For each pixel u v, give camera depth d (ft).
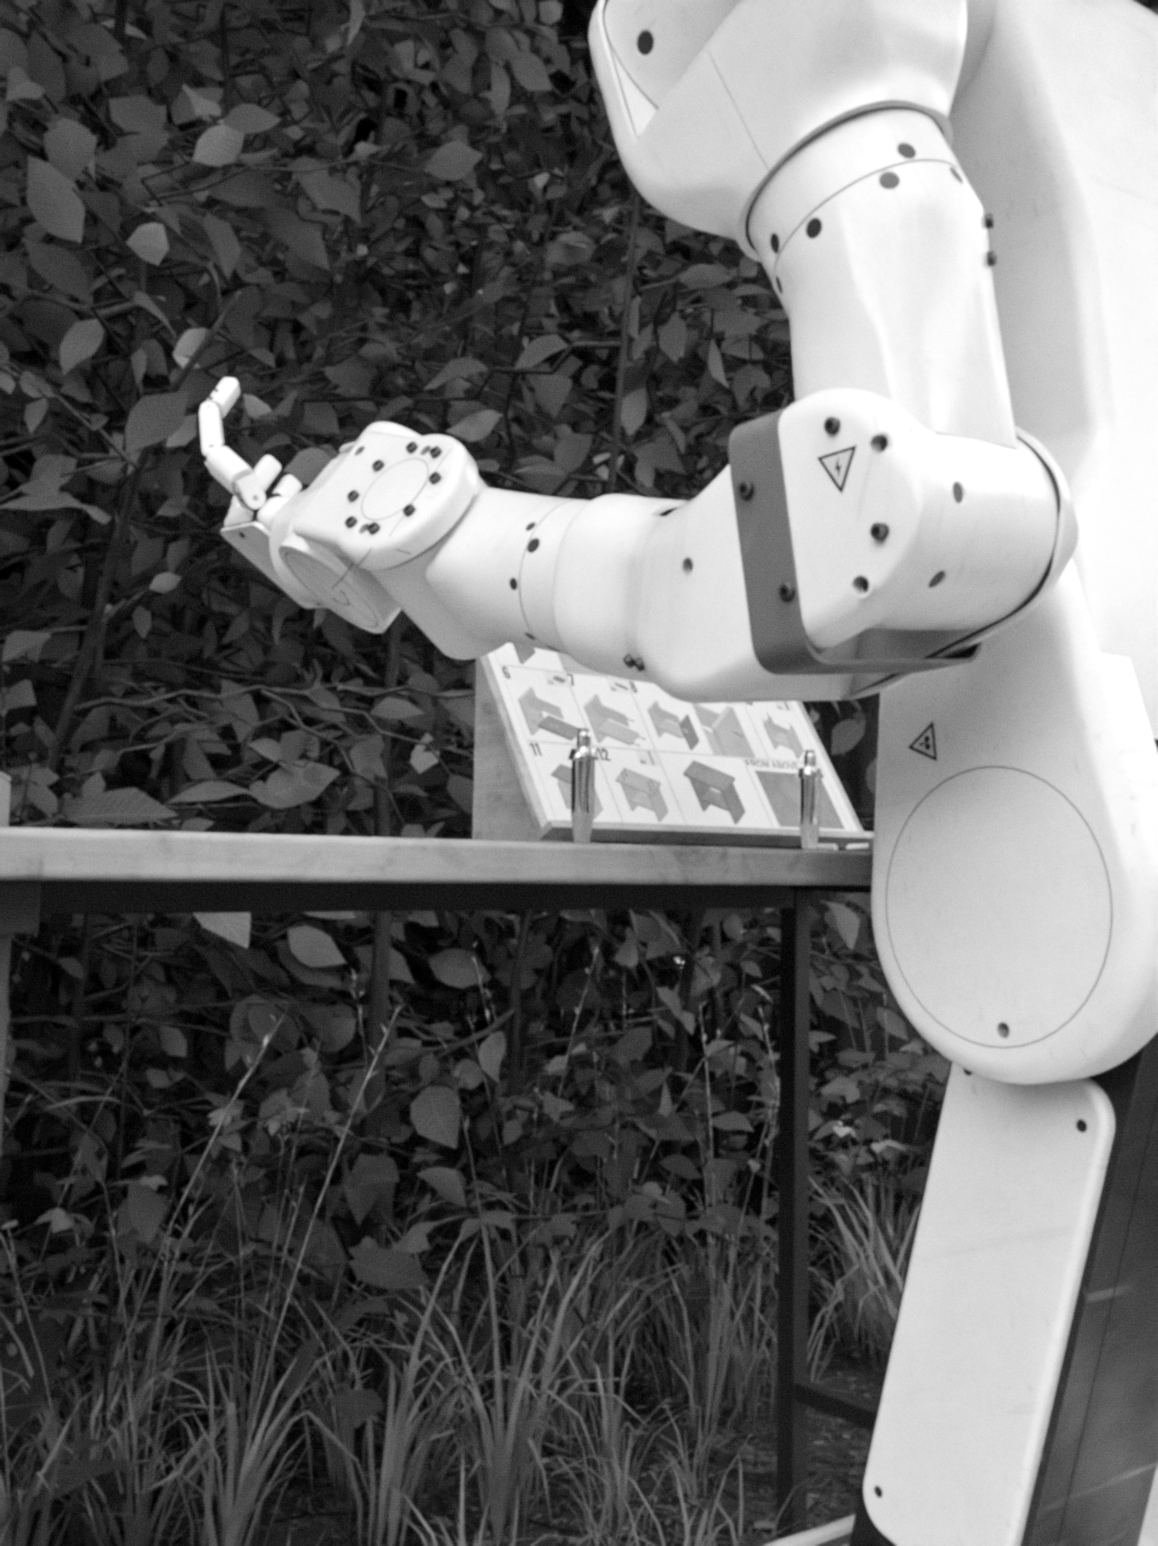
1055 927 2.140
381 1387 6.780
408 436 2.782
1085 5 2.503
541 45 15.985
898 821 2.391
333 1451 5.879
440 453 2.543
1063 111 2.407
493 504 2.491
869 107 1.920
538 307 10.106
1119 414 2.351
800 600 1.882
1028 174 2.423
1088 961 2.093
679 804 4.799
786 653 1.906
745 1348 6.677
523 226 9.707
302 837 1.953
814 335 1.939
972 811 2.273
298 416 7.423
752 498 1.928
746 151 1.989
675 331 7.397
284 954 6.901
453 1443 5.812
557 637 2.370
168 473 6.427
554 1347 5.834
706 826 4.737
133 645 8.586
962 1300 2.448
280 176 12.804
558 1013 10.790
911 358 1.862
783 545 1.895
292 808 18.244
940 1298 2.485
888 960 2.391
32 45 6.292
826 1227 8.716
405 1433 5.187
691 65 2.072
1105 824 2.084
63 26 8.159
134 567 6.668
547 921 11.343
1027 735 2.199
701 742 5.060
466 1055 10.429
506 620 2.438
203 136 6.286
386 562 2.505
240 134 6.258
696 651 2.007
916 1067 7.672
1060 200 2.400
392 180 8.174
